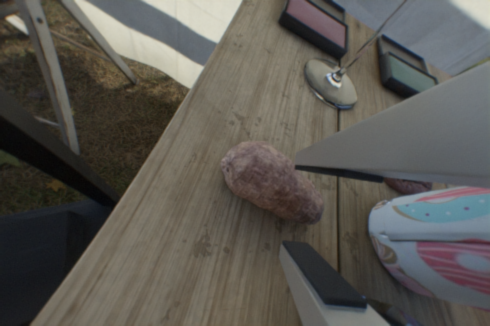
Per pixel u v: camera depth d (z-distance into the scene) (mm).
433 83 341
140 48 930
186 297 107
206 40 818
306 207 122
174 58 938
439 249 128
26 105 783
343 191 184
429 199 144
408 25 649
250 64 209
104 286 98
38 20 476
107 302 96
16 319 416
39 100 805
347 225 169
